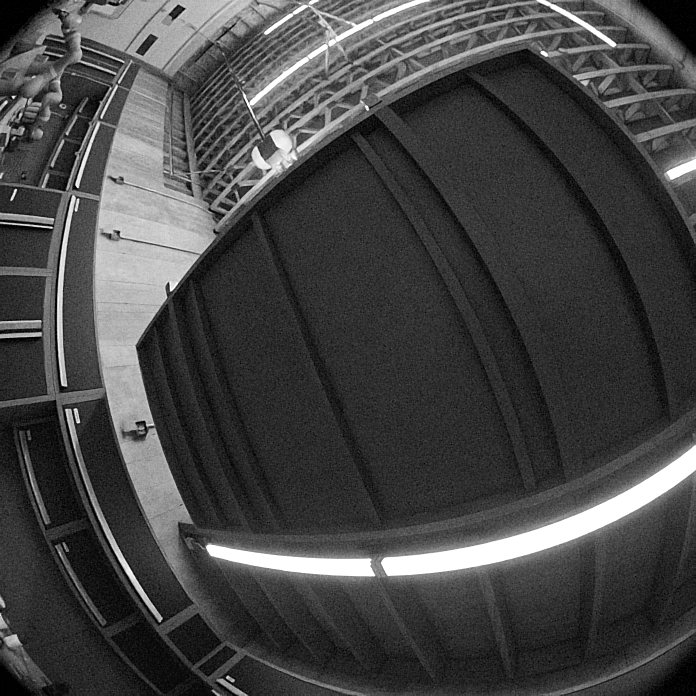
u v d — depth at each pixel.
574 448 0.428
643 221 0.338
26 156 0.847
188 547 1.535
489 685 0.515
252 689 0.533
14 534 0.481
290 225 0.812
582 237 0.440
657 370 0.350
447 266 0.569
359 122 0.608
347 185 0.711
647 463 0.487
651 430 0.346
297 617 1.144
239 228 0.879
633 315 0.391
